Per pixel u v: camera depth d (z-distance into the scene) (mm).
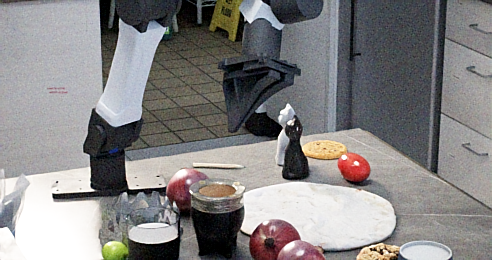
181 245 1960
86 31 3839
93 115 2116
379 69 4385
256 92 1778
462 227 2030
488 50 3759
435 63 4044
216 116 5467
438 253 1413
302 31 4728
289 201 2111
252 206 2092
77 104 3900
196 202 1888
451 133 4016
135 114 2107
